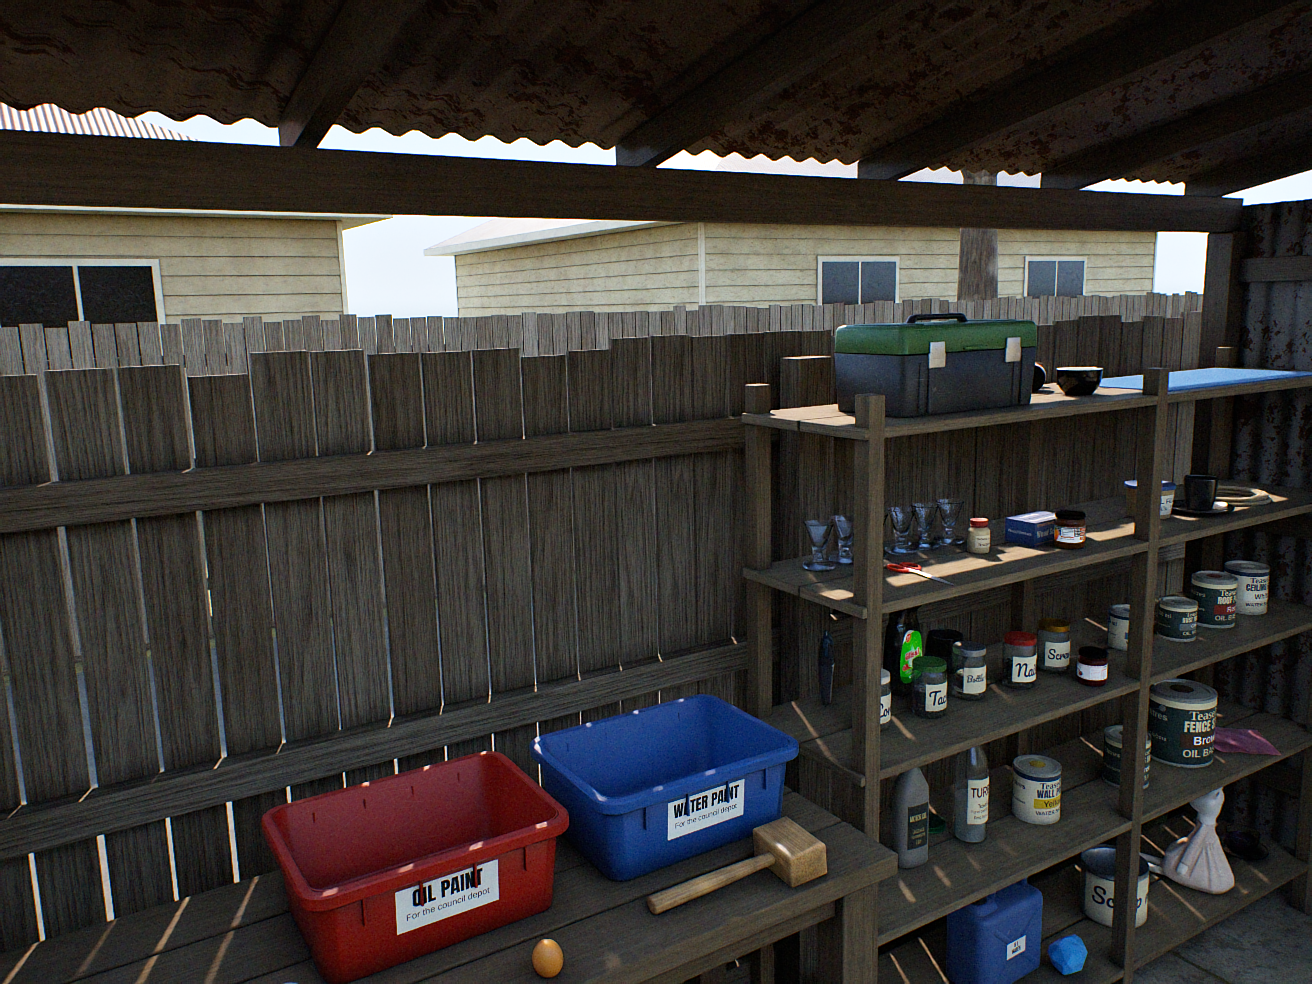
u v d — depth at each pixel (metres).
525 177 1.892
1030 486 2.668
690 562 2.448
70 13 1.374
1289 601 3.045
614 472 2.312
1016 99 2.105
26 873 1.789
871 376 2.072
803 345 2.539
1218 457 3.128
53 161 1.505
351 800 1.734
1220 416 3.108
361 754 2.030
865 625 1.947
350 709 2.054
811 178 2.241
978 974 2.472
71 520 1.708
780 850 1.708
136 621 1.825
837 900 1.795
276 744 1.986
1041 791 2.496
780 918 1.664
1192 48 1.803
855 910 1.800
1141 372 3.285
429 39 1.564
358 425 1.984
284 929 1.620
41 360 5.268
